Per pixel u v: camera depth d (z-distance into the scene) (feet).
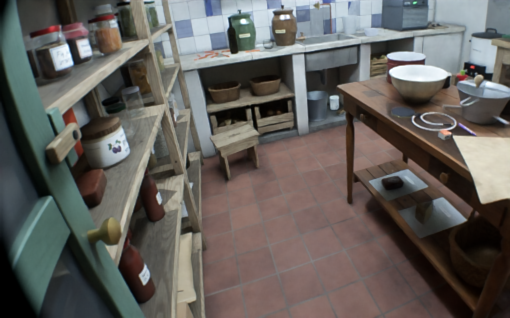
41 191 0.734
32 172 0.707
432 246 4.068
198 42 8.677
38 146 0.718
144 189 3.369
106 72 2.013
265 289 4.485
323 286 4.456
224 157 7.108
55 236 0.713
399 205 4.936
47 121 0.786
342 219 5.766
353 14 9.980
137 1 3.499
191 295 3.766
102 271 0.937
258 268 4.865
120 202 2.053
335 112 10.284
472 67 8.306
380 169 5.961
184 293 3.770
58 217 0.751
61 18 3.243
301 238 5.406
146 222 3.581
